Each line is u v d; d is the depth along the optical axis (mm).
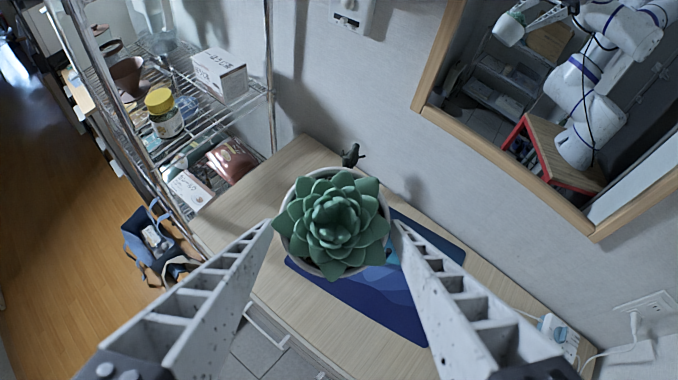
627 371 338
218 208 562
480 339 64
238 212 562
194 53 765
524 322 62
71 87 903
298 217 155
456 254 552
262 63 650
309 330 450
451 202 542
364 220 146
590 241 356
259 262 131
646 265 289
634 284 319
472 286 87
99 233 1423
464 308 79
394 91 469
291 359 1210
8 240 1260
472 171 462
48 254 1280
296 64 580
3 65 2544
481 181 461
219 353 76
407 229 144
